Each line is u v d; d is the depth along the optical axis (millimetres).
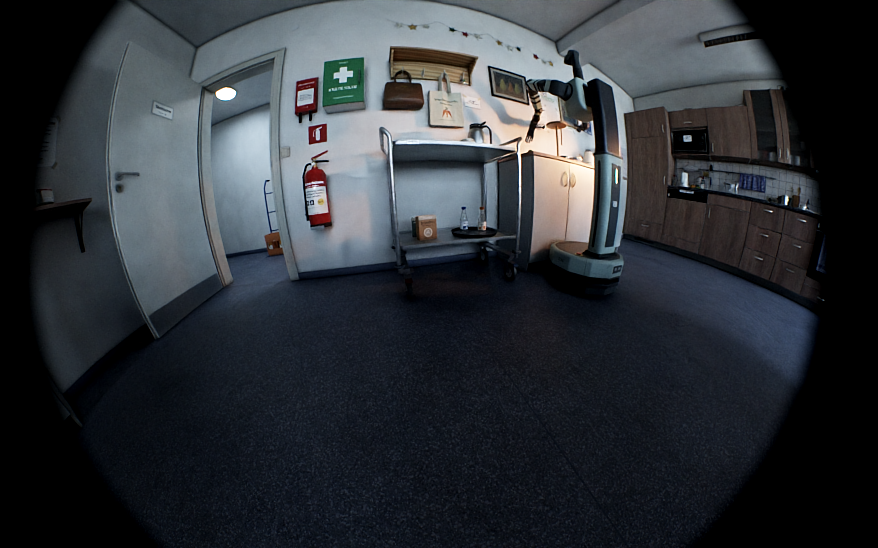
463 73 1112
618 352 479
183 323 654
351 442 339
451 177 1441
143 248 420
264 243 2557
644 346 446
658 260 1220
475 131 1132
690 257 1103
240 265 1900
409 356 662
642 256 1386
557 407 377
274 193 1168
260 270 1673
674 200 1220
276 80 875
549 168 1095
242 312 890
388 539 122
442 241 1049
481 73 1196
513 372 540
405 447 337
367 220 1410
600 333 605
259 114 1912
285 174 1162
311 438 327
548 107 1389
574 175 1134
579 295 925
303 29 755
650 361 373
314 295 1145
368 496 210
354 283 1317
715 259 715
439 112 1206
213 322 741
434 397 487
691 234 1040
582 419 313
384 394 499
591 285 838
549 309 852
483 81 1224
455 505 193
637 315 626
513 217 1396
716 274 626
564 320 747
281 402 414
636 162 1669
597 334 606
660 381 283
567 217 1248
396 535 131
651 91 1106
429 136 1310
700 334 317
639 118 1357
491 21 997
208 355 503
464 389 506
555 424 330
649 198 1605
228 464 167
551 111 1407
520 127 1412
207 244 1055
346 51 940
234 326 746
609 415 286
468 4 865
